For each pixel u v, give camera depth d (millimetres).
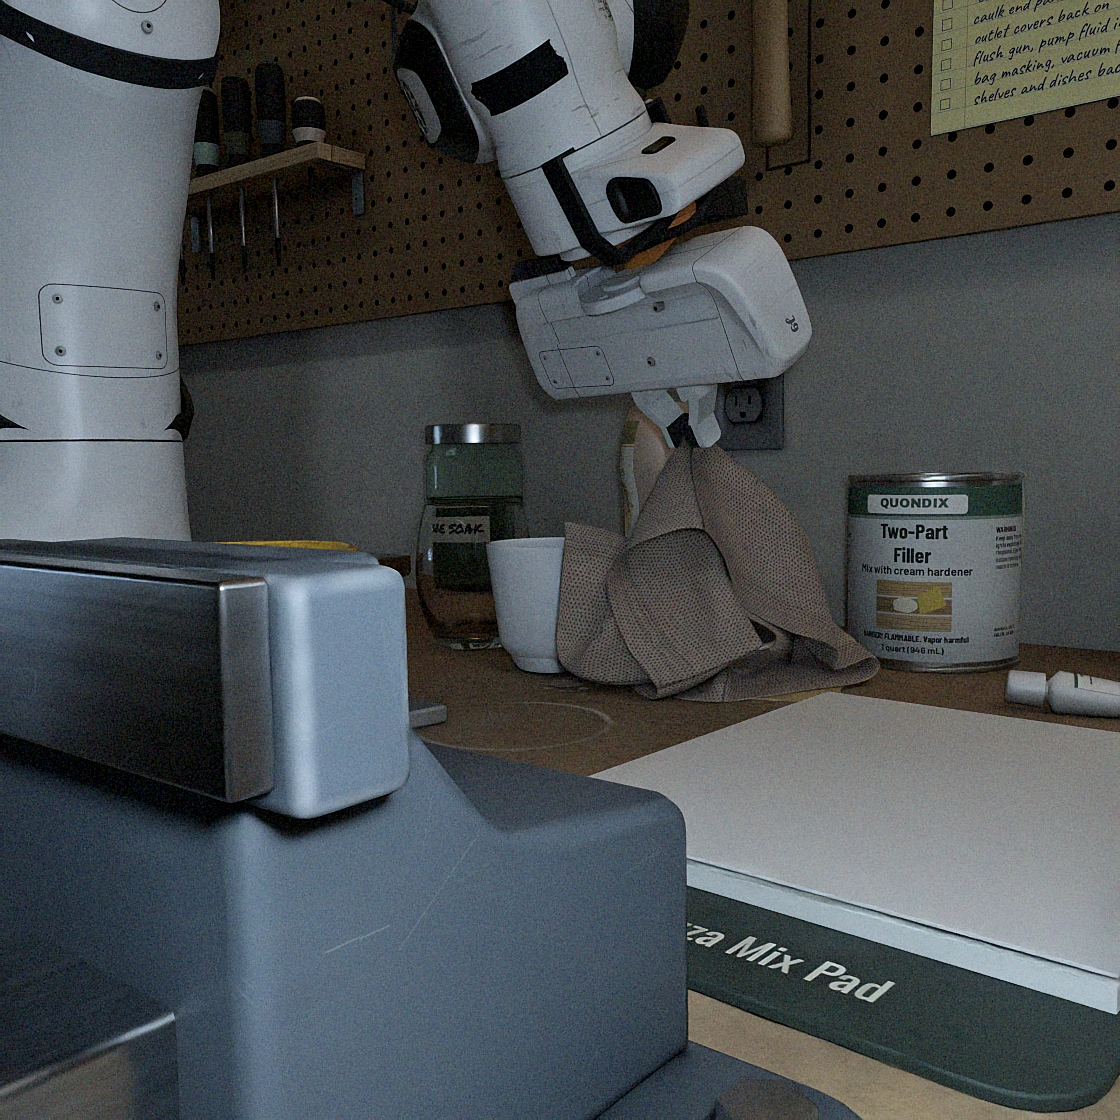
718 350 608
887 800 395
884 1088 242
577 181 576
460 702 630
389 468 1208
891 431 844
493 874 178
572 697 638
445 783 170
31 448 524
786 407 898
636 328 644
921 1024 261
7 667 159
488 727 570
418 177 1107
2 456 524
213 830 145
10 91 477
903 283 829
